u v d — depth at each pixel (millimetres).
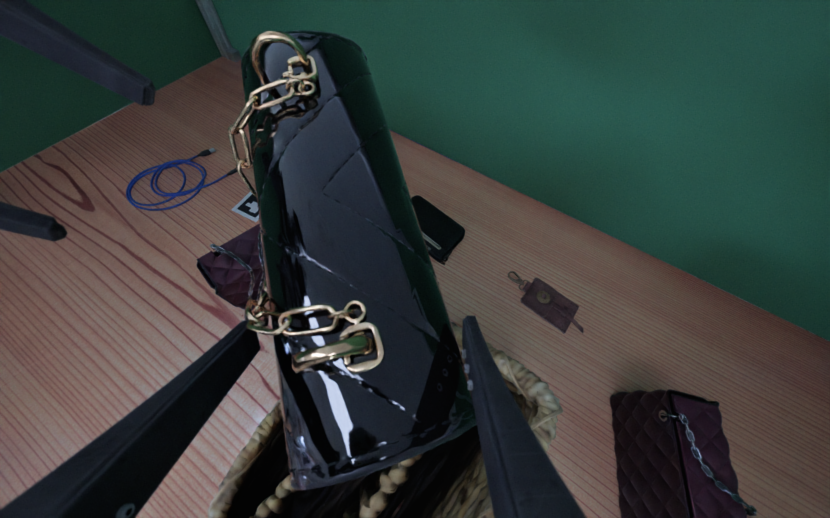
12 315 506
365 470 79
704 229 571
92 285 542
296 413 86
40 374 467
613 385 532
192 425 78
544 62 500
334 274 97
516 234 677
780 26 347
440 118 698
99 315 517
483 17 497
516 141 639
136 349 496
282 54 131
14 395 451
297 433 85
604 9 414
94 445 62
